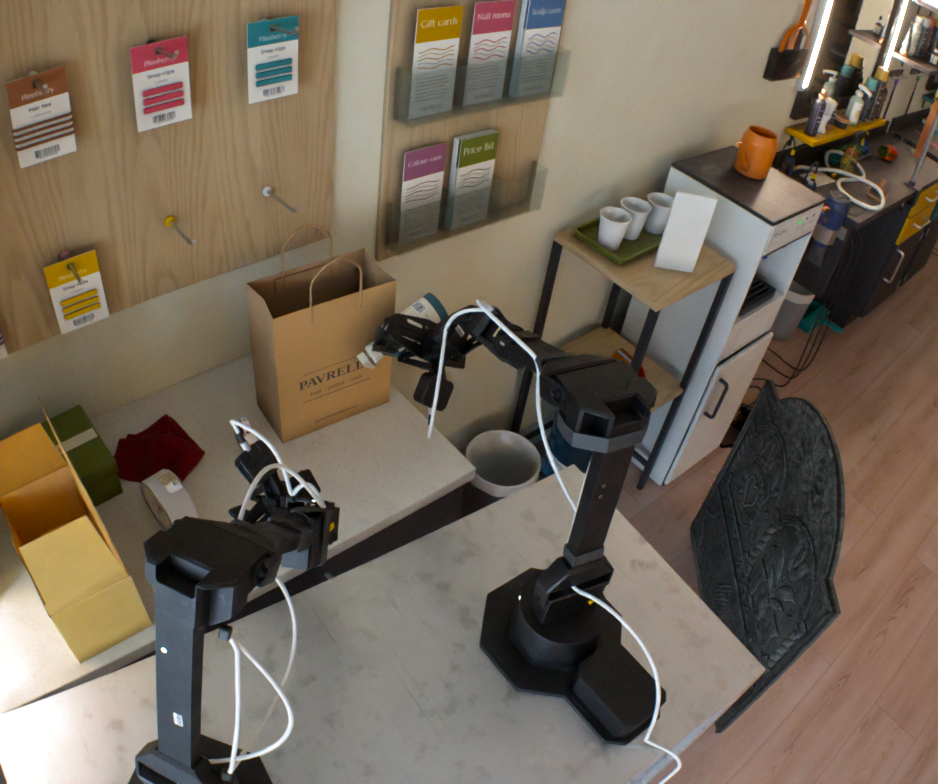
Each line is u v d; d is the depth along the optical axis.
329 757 0.883
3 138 0.880
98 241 1.086
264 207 1.261
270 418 1.324
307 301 1.282
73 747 0.832
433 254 1.648
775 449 1.791
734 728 1.829
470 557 1.137
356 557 1.253
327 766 0.874
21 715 0.847
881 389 2.971
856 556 2.294
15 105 0.835
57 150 0.917
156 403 1.344
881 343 3.227
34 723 0.844
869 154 2.748
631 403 0.789
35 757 0.808
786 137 2.444
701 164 1.938
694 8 1.682
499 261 1.818
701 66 1.854
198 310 1.322
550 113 1.603
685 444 2.284
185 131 1.072
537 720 0.949
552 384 0.802
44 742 0.827
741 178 1.909
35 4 0.793
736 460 2.032
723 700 0.985
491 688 0.980
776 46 2.036
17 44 0.812
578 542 0.882
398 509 1.230
